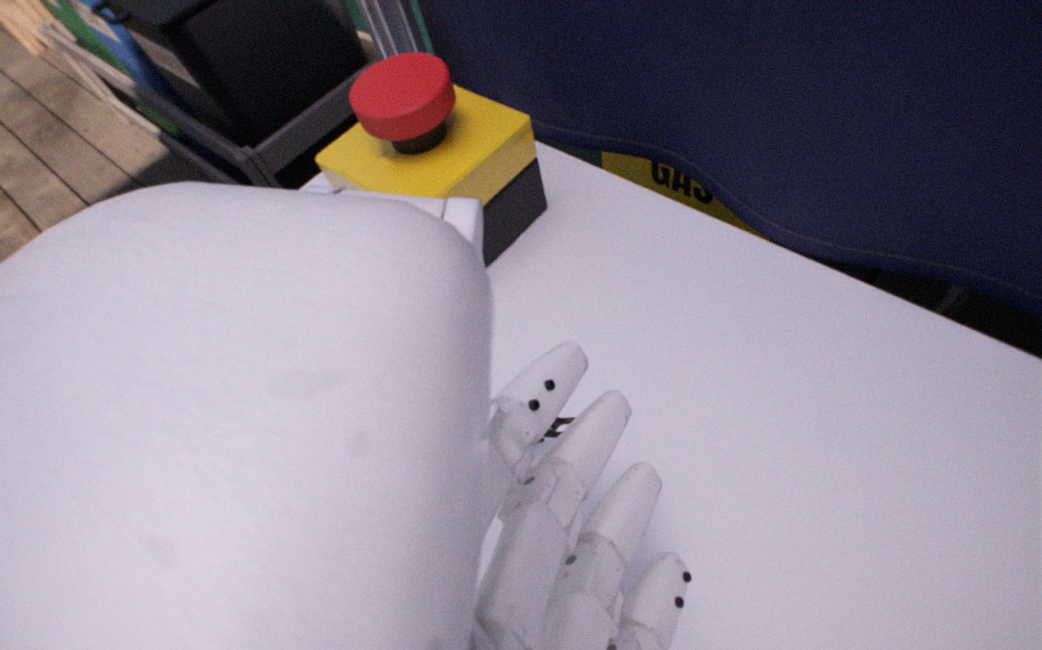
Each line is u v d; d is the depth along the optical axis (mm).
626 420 152
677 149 267
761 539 183
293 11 1105
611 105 268
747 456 198
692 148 259
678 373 220
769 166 221
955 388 199
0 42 2458
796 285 232
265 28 1081
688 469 199
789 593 174
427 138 227
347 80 1219
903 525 179
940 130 175
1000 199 185
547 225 273
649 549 187
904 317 216
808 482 190
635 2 223
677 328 230
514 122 232
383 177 228
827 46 173
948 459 187
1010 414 191
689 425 208
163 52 1078
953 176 186
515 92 295
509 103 305
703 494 194
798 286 231
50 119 2023
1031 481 179
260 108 1150
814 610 171
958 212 195
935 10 151
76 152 1875
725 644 170
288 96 1182
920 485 184
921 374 203
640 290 243
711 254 247
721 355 221
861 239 220
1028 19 144
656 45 233
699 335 227
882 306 220
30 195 1783
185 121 1240
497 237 258
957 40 154
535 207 269
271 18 1080
